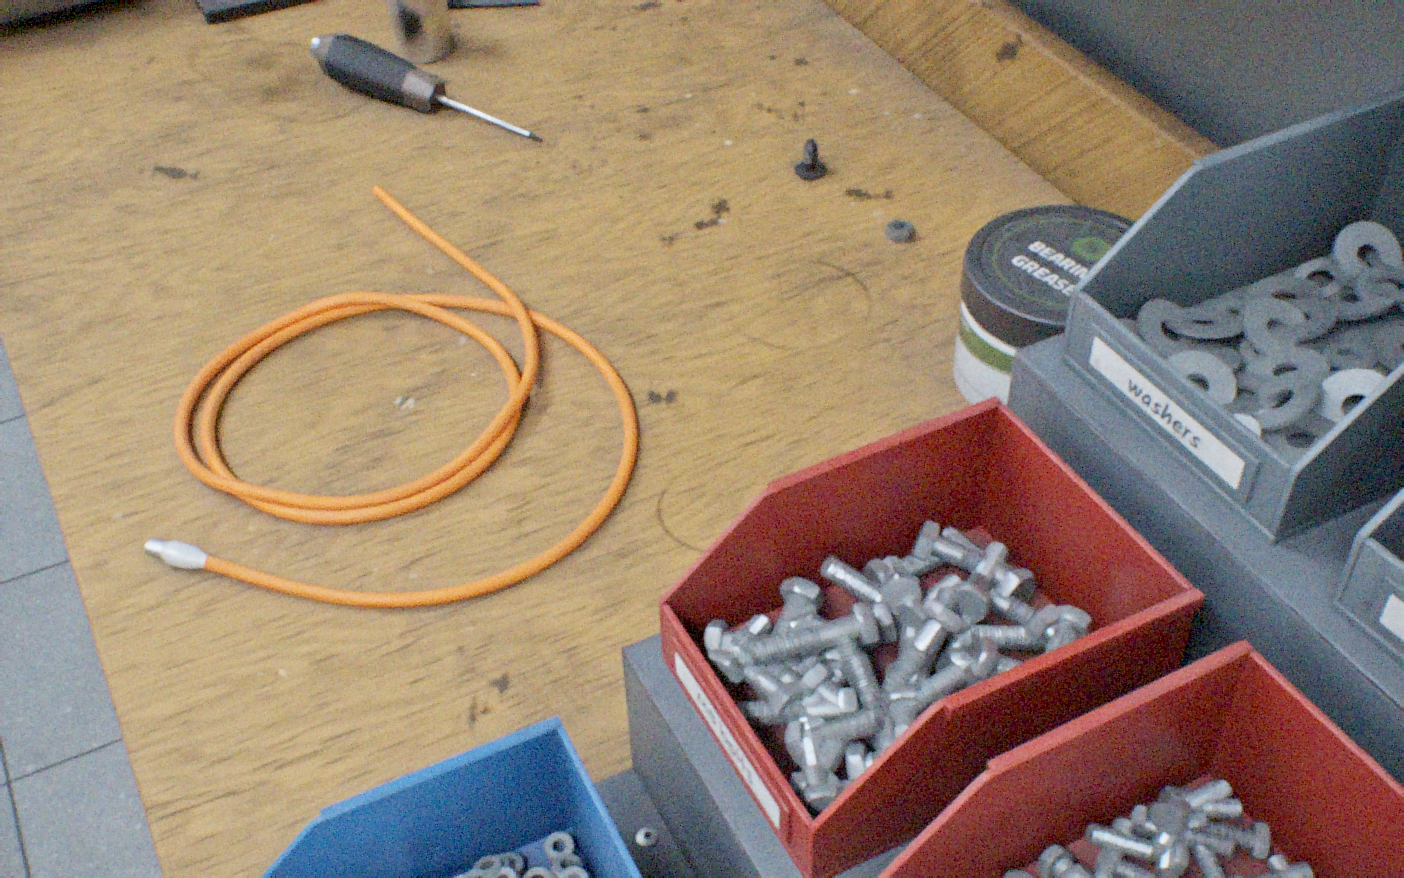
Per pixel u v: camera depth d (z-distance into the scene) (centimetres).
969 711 42.7
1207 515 45.7
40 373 74.2
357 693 59.5
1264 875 43.3
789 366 73.1
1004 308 65.4
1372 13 64.7
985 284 66.5
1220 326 50.1
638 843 54.0
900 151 86.5
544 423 70.6
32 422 71.7
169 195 85.2
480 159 87.2
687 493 67.0
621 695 59.0
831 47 95.3
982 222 81.2
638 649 51.6
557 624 61.7
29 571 186.1
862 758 45.9
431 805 50.0
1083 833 45.2
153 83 94.1
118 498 67.8
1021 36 81.5
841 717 47.2
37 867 156.3
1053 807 43.1
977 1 84.3
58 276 79.9
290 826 55.2
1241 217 50.5
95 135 89.9
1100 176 79.3
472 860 52.9
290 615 62.5
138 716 59.0
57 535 190.4
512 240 81.3
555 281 78.6
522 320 74.5
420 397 72.2
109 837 158.5
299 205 84.2
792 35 96.5
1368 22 65.0
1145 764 44.3
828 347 74.1
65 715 170.1
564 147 87.9
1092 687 45.2
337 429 70.7
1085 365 49.8
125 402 72.5
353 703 59.1
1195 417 45.5
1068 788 42.8
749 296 77.2
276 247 81.4
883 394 71.4
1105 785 43.9
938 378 72.1
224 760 57.4
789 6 99.3
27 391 73.3
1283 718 42.6
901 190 83.7
